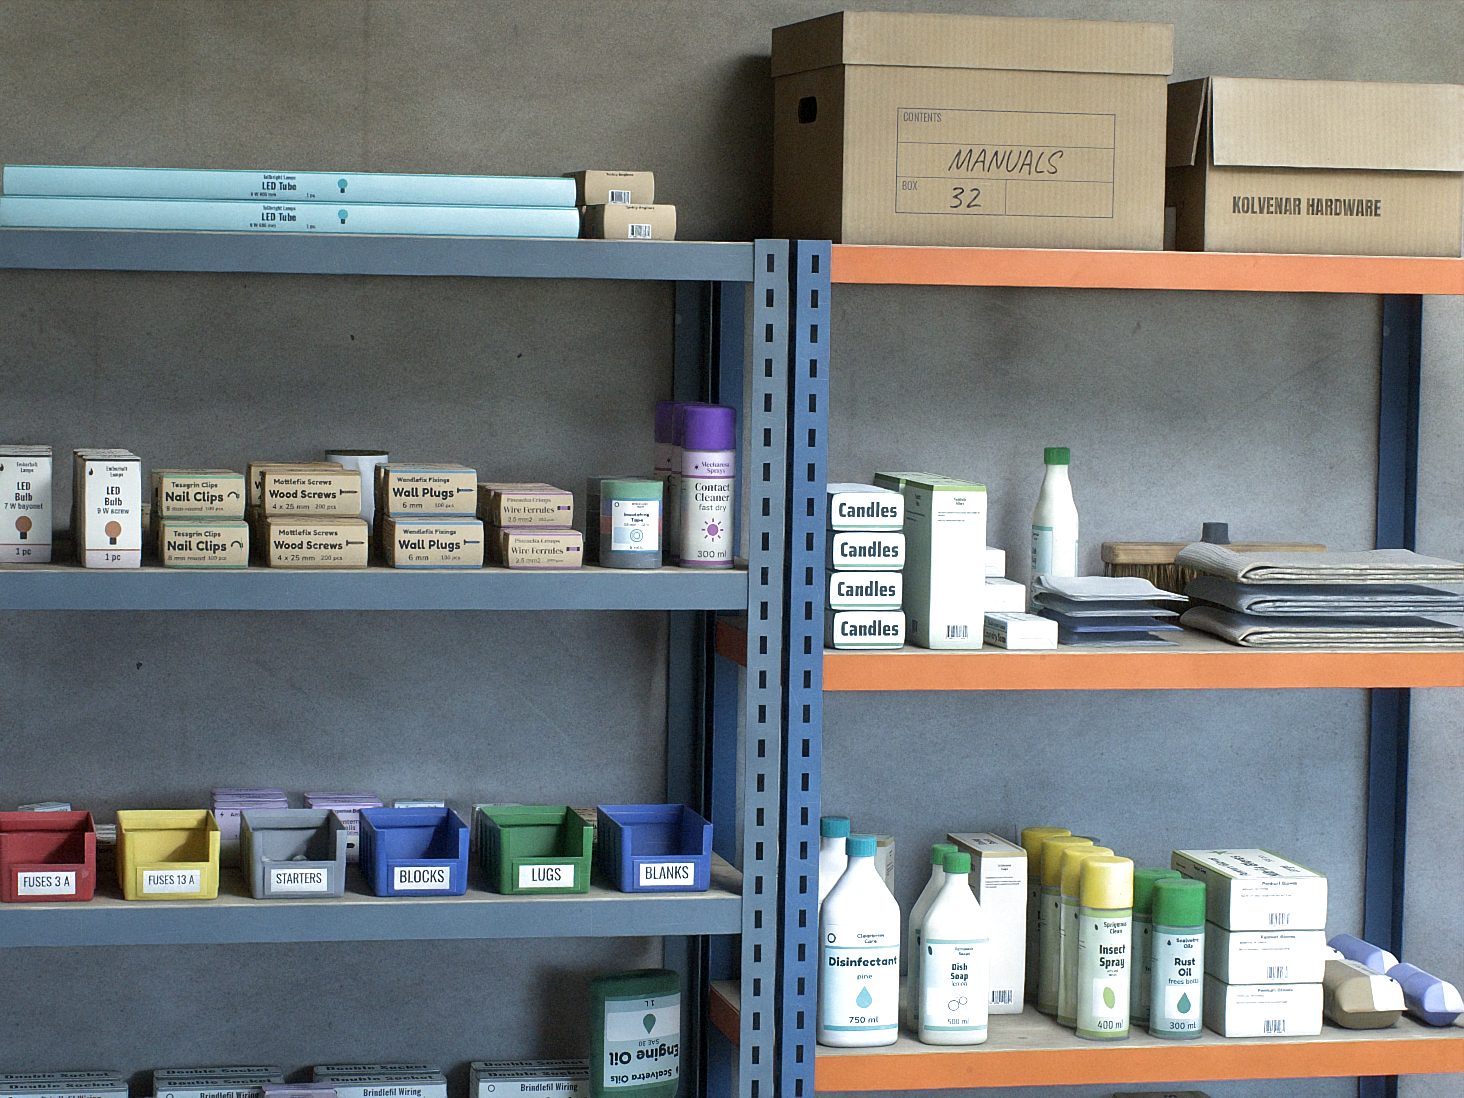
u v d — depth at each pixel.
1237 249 4.202
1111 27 4.135
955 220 4.111
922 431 4.519
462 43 4.365
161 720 4.351
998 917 4.308
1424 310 4.642
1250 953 4.202
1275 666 4.154
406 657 4.404
